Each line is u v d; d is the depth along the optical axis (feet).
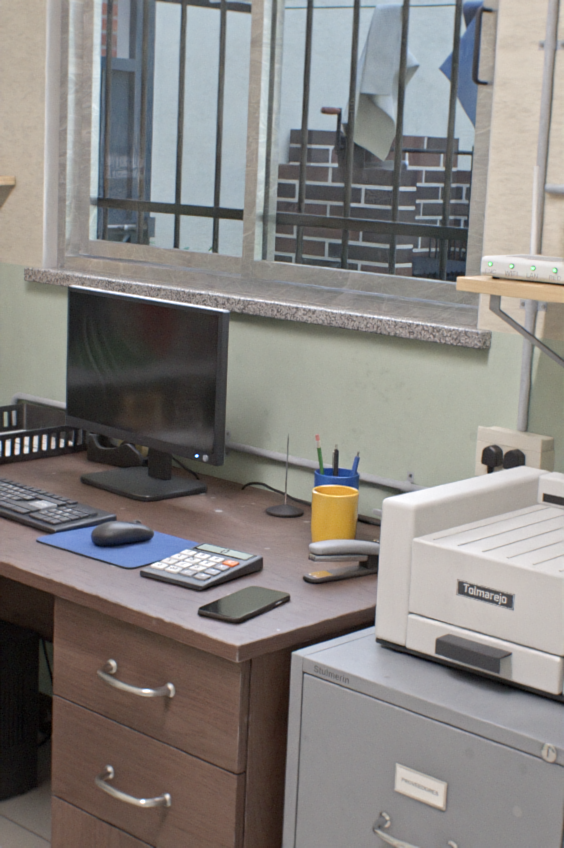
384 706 6.362
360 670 6.515
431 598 6.562
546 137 7.882
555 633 6.151
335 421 9.164
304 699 6.686
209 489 9.512
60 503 8.692
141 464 9.933
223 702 6.765
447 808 6.181
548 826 5.838
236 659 6.583
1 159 11.197
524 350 8.092
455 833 6.165
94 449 10.155
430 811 6.246
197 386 8.927
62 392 10.982
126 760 7.291
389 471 8.909
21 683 10.270
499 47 8.068
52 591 7.451
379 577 6.749
